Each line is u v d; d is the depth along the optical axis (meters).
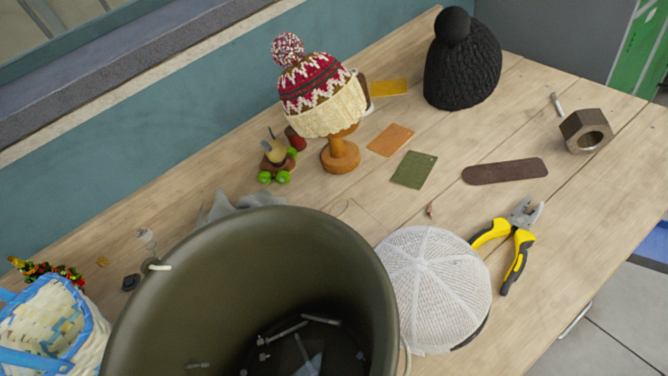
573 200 0.648
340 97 0.637
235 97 0.841
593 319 1.284
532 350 0.512
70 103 0.623
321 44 0.904
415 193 0.733
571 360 1.219
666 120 0.716
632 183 0.644
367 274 0.394
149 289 0.437
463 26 0.749
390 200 0.735
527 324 0.535
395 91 0.955
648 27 0.942
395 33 1.004
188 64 0.738
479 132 0.803
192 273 0.472
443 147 0.797
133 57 0.645
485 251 0.623
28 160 0.655
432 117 0.866
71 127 0.670
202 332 0.504
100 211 0.789
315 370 0.542
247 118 0.890
